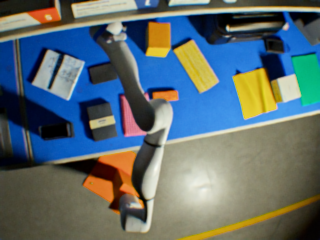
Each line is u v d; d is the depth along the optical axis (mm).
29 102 1302
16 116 1288
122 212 1051
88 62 1359
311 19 1424
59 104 1326
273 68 1521
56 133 1311
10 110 1284
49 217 2139
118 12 803
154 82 1406
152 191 976
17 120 1288
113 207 1329
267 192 2453
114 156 2242
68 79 1324
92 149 1340
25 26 757
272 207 2454
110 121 1339
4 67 1289
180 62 1434
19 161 1278
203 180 2361
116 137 1361
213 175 2377
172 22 1439
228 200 2387
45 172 2158
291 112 1524
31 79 1309
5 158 1267
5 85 1286
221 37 1292
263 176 2454
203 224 2340
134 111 868
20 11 675
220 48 1474
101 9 767
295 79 1452
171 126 1407
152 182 954
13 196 2100
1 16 666
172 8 831
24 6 677
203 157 2372
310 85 1554
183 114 1421
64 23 776
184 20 1451
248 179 2428
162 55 1402
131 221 1015
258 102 1489
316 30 1385
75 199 2184
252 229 2411
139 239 2246
